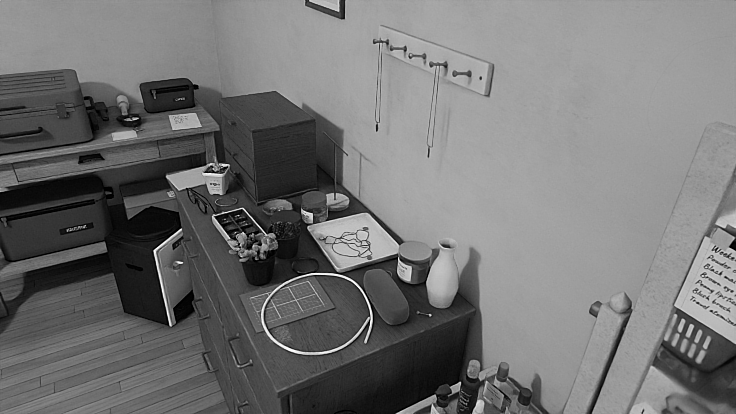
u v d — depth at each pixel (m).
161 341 2.153
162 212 2.249
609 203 0.786
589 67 0.763
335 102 1.552
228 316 1.286
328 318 1.084
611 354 0.741
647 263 0.753
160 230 2.123
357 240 1.342
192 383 1.969
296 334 1.039
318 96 1.652
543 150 0.878
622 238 0.780
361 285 1.185
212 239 1.327
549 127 0.855
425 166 1.204
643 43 0.683
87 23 2.296
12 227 2.163
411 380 1.154
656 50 0.670
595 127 0.777
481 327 1.155
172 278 2.232
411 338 1.053
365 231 1.382
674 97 0.664
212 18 2.559
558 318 0.937
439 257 1.079
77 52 2.328
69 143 2.060
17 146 1.970
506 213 0.996
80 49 2.328
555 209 0.884
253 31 2.067
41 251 2.274
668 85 0.667
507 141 0.948
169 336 2.180
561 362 0.957
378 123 1.352
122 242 2.061
